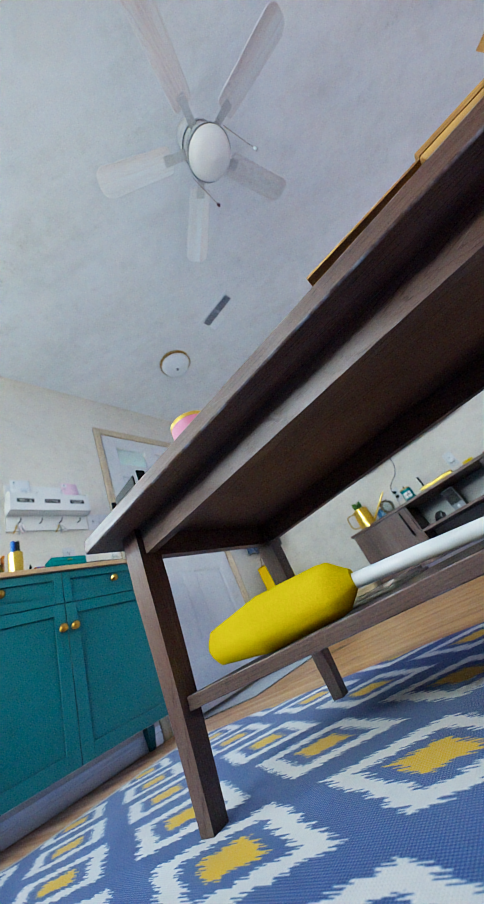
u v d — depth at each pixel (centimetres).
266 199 219.5
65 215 182.7
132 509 55.3
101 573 158.5
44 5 130.9
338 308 38.2
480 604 96.2
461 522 245.9
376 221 33.6
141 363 282.4
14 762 102.6
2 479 191.0
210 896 30.6
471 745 32.3
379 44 182.6
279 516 89.3
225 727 109.1
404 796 30.0
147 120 167.0
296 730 65.2
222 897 29.6
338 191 235.3
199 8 147.3
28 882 61.8
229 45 159.4
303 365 43.9
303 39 168.5
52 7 132.0
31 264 193.9
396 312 36.9
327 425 60.6
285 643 43.4
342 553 301.8
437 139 34.6
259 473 64.7
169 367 288.5
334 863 26.6
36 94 146.9
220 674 204.5
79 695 122.6
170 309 253.9
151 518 60.3
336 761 43.3
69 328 232.8
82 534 202.9
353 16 169.8
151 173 164.8
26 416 231.6
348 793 34.9
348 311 39.3
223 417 45.6
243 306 279.6
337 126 203.8
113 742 120.7
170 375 297.0
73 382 268.9
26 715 110.6
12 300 204.4
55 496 197.5
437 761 32.5
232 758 69.5
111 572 162.3
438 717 40.9
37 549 179.2
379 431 73.5
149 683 142.0
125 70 151.9
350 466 78.7
